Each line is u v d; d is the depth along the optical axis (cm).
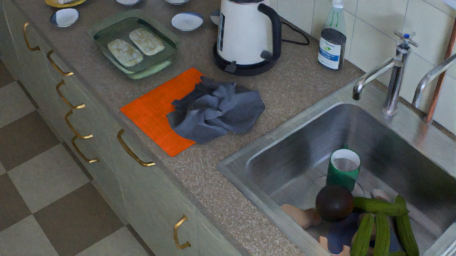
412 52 131.7
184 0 175.0
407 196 137.7
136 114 138.5
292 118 136.3
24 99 280.0
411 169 132.8
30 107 275.5
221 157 128.1
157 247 187.7
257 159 129.4
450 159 125.7
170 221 159.3
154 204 164.6
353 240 126.5
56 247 215.6
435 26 121.8
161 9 172.7
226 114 137.7
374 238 128.5
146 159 150.0
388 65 121.6
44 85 220.0
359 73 148.9
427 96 134.2
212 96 136.3
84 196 234.5
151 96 143.1
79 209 229.5
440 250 108.0
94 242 217.6
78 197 234.1
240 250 113.2
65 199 233.3
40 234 220.0
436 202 129.8
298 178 145.1
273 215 115.7
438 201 129.1
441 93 129.7
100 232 221.1
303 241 111.0
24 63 236.6
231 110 138.7
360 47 146.5
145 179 159.9
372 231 127.5
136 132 134.3
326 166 147.8
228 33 142.8
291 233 112.4
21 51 230.5
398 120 135.4
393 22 132.3
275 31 135.9
